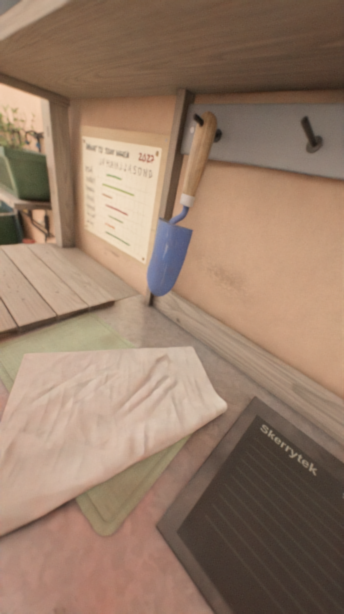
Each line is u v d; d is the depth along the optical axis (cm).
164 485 27.3
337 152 26.3
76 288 58.3
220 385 42.3
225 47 22.5
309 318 37.3
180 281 56.0
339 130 25.6
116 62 31.7
